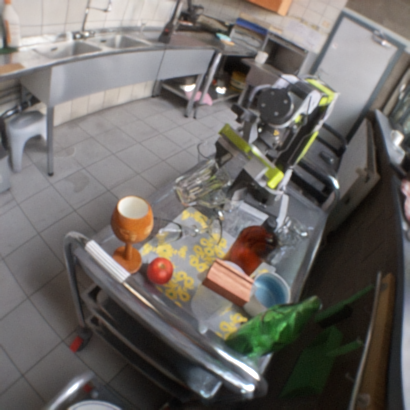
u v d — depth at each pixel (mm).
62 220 1535
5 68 956
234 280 512
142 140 2364
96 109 2456
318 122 688
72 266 592
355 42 2582
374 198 1525
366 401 413
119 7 1707
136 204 555
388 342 532
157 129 2569
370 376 467
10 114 1326
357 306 891
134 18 1947
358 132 2854
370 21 2327
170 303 598
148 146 2330
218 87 3201
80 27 1574
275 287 683
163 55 1825
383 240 1036
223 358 399
